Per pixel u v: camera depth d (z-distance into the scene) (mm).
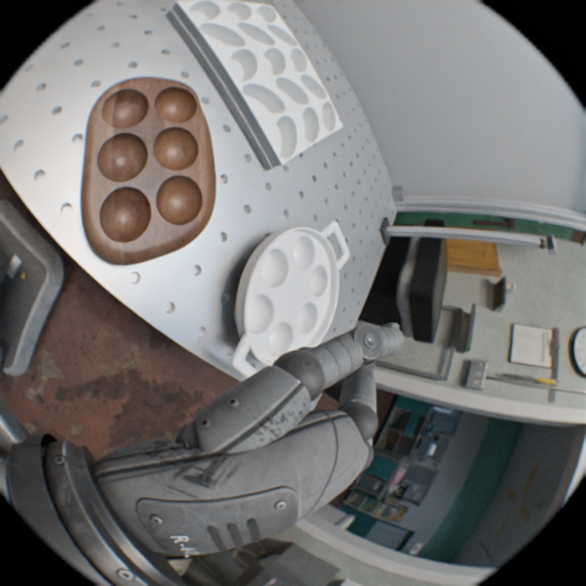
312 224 389
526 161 308
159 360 953
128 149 153
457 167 488
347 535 712
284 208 337
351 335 84
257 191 296
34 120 72
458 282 1209
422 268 635
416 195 659
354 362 78
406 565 390
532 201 374
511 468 1990
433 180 575
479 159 419
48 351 552
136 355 867
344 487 54
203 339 266
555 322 657
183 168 192
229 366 298
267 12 201
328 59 373
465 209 546
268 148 267
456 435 3505
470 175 478
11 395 368
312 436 54
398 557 475
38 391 490
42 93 62
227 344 292
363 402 71
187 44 159
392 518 2810
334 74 395
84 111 114
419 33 218
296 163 343
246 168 277
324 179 401
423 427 3641
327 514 1087
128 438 812
